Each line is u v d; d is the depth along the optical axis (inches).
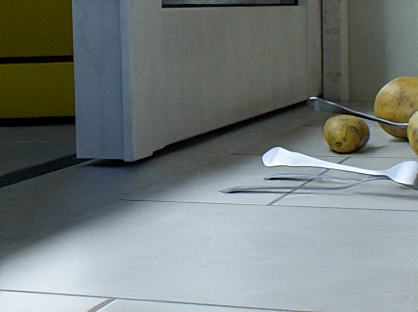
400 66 71.45
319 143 50.24
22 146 52.75
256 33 58.04
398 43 71.39
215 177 40.74
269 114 62.72
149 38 43.11
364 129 46.87
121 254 28.08
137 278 25.48
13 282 25.45
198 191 37.65
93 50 42.84
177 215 33.28
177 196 36.74
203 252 28.05
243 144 50.08
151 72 44.68
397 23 71.31
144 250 28.48
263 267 26.24
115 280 25.35
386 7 71.48
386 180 38.96
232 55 54.35
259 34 58.54
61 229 31.61
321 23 71.14
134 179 39.72
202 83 50.34
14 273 26.35
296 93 65.56
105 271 26.27
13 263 27.42
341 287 24.18
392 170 35.36
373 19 71.83
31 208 33.99
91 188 37.59
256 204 34.81
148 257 27.64
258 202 35.16
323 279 24.93
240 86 55.56
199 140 50.87
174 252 28.14
